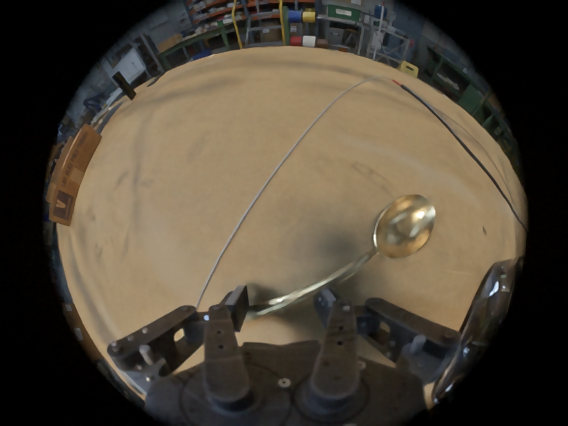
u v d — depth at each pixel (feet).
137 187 0.564
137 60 3.394
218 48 4.448
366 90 0.629
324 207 0.469
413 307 0.354
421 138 0.525
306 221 0.461
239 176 0.519
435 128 0.545
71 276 0.458
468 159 0.482
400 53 4.977
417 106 0.596
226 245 0.451
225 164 0.538
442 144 0.513
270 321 0.390
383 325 0.353
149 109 0.798
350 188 0.479
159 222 0.499
